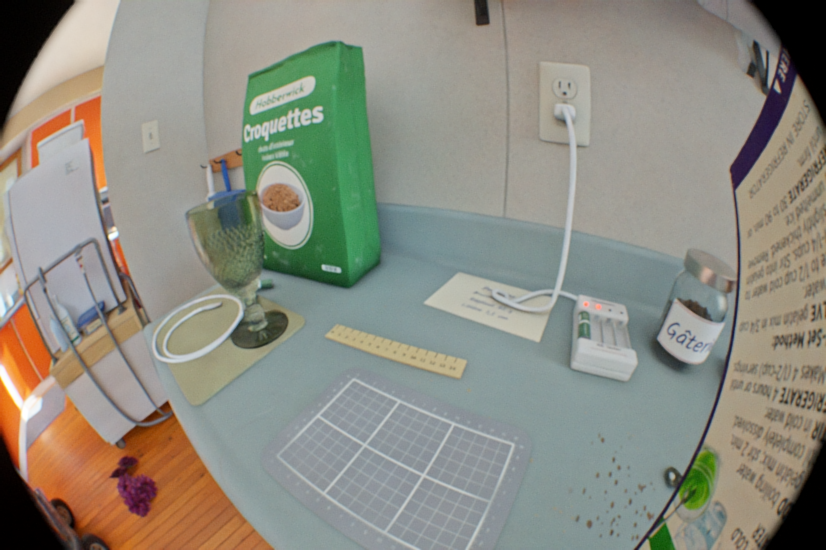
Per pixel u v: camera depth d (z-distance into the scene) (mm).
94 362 558
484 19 256
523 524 120
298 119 294
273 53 454
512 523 122
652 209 266
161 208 699
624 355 206
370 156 367
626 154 258
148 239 678
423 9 285
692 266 179
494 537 114
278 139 317
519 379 235
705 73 124
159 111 554
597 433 170
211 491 676
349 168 328
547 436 178
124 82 362
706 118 159
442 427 195
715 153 172
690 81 149
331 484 152
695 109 165
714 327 158
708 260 173
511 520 125
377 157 458
